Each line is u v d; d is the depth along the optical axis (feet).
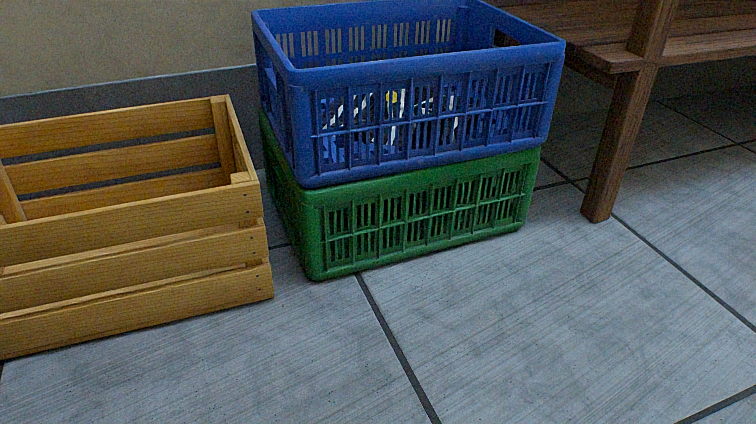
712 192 3.434
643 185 3.487
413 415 2.059
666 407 2.097
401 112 2.805
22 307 2.080
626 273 2.765
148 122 2.804
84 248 2.037
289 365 2.246
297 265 2.777
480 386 2.176
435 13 3.092
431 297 2.599
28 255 1.968
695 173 3.633
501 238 2.994
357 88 2.156
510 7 3.266
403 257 2.772
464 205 2.769
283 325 2.432
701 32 2.959
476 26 3.059
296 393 2.132
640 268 2.799
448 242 2.844
